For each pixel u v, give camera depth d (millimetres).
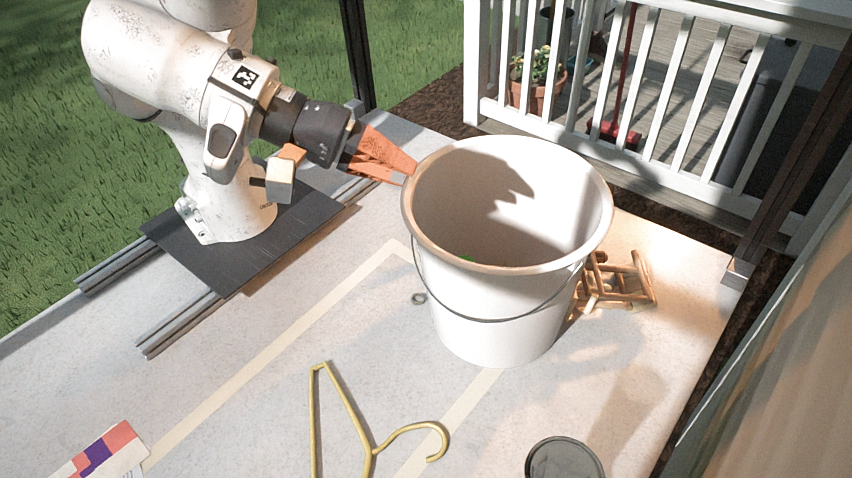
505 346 752
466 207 858
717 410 1049
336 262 984
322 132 495
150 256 1024
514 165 809
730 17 1754
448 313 743
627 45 2196
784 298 1029
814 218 1924
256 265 940
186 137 831
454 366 815
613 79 3100
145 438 759
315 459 717
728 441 735
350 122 499
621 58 3153
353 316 894
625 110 2218
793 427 439
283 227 1007
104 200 2570
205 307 898
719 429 881
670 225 2229
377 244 1011
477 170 817
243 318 904
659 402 754
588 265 872
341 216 1074
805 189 2049
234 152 498
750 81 1829
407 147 1230
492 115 2738
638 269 873
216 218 954
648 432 724
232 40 545
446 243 879
